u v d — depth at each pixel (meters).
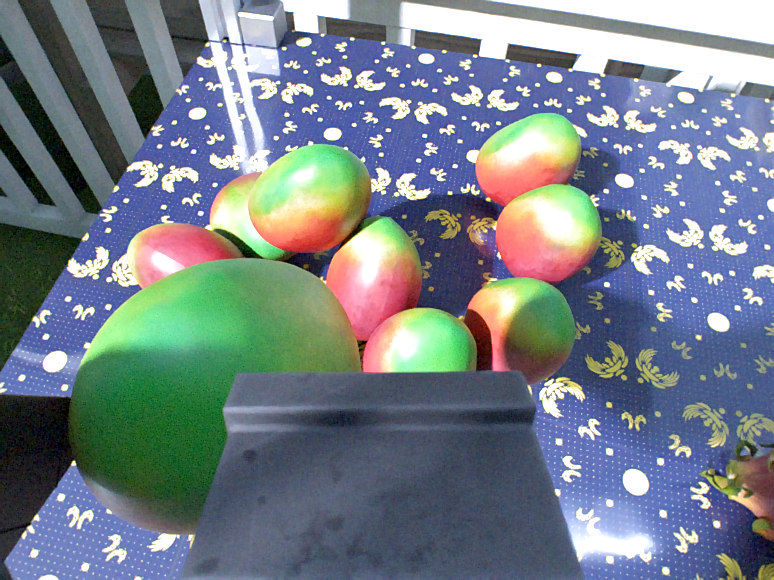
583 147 0.539
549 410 0.394
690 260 0.468
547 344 0.338
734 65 0.669
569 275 0.408
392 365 0.333
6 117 1.051
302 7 0.734
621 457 0.377
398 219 0.486
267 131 0.544
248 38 0.612
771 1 0.601
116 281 0.446
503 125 0.554
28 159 1.147
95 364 0.109
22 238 1.475
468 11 0.690
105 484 0.111
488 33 0.708
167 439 0.108
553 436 0.384
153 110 1.757
